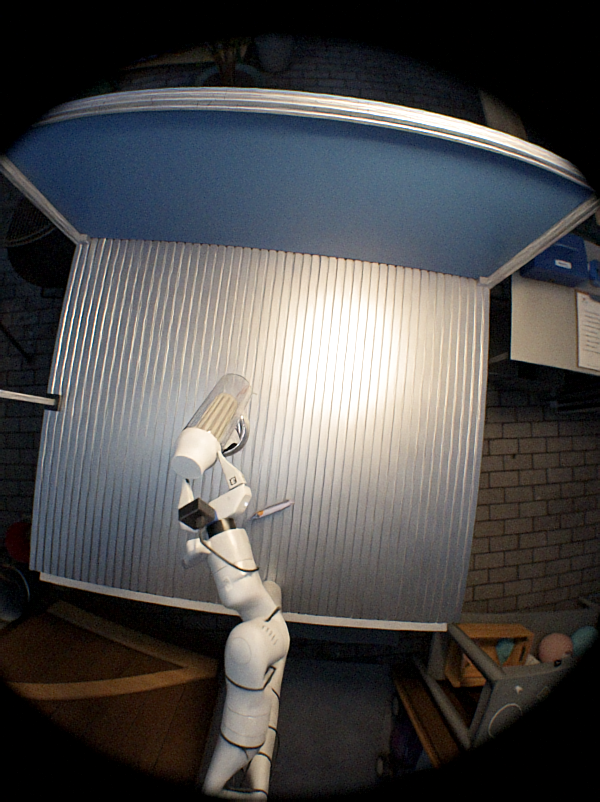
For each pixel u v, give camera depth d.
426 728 1.268
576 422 1.865
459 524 1.117
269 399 1.134
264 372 1.139
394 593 1.094
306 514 1.110
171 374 1.139
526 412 1.867
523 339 1.138
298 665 1.767
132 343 1.143
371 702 1.753
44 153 0.727
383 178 0.766
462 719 1.226
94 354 1.140
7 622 1.589
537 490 1.839
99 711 1.050
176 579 1.093
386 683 1.761
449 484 1.118
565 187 0.648
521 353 1.135
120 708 1.106
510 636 1.465
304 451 1.123
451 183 0.742
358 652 1.777
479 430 1.130
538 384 1.856
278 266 1.162
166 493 1.123
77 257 1.162
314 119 0.623
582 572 1.810
